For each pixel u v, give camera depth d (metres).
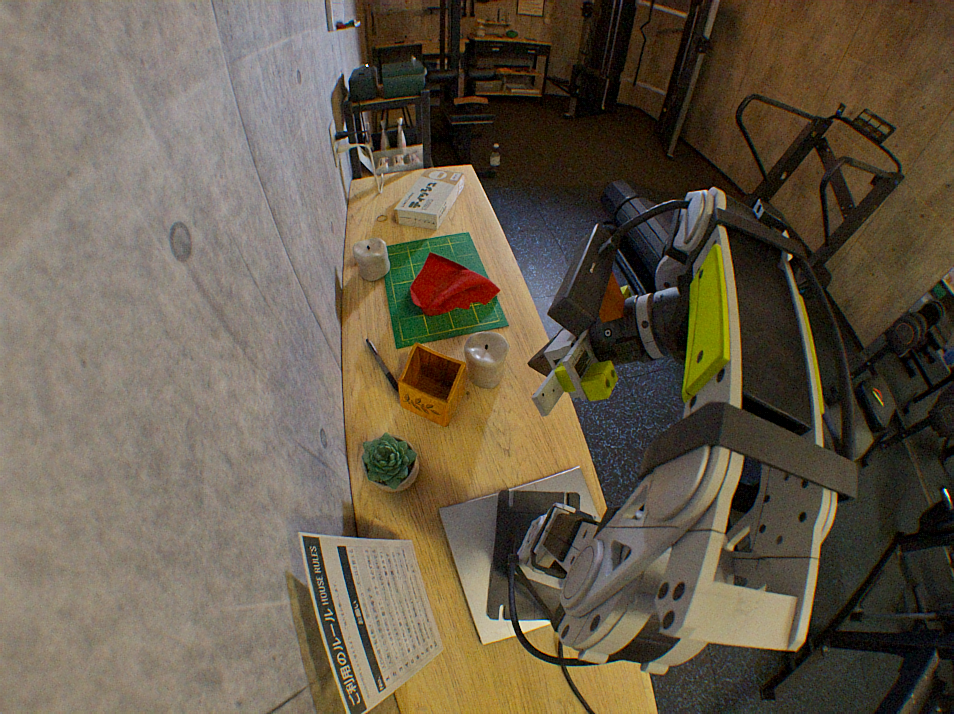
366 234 0.861
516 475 0.555
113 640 0.053
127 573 0.077
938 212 0.758
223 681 0.097
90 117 0.068
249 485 0.223
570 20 2.682
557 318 0.266
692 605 0.069
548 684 0.357
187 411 0.164
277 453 0.293
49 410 0.061
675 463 0.114
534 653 0.217
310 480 0.364
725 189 2.702
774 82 1.684
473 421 0.605
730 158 2.649
